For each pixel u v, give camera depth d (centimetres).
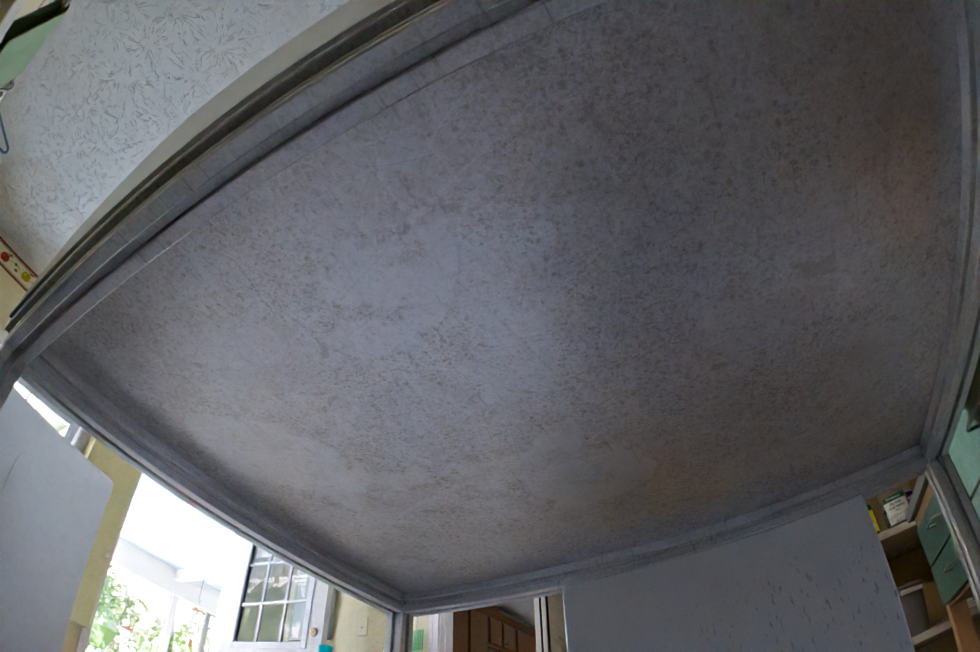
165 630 495.7
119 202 49.9
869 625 32.6
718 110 43.1
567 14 33.9
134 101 200.7
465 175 47.6
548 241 52.4
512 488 83.1
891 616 32.0
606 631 44.1
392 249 52.8
